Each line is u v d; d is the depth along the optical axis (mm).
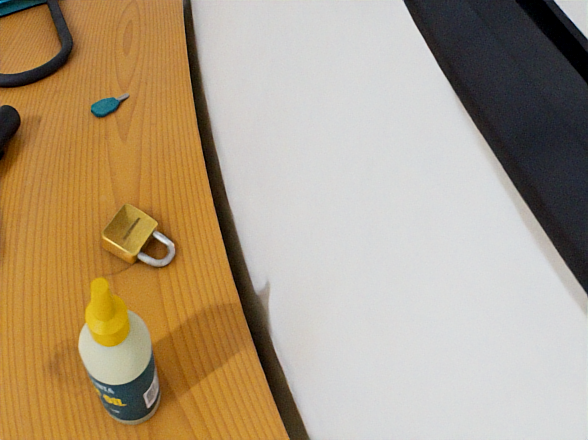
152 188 353
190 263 336
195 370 293
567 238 66
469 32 72
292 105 261
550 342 138
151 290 306
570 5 110
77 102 353
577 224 63
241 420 291
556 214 66
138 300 296
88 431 229
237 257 408
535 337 142
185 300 317
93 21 426
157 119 396
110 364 191
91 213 308
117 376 195
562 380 136
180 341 298
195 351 301
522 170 70
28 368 222
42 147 308
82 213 304
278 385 367
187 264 334
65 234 286
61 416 222
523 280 142
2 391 202
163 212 346
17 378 214
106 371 191
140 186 347
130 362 200
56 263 271
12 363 216
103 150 344
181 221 351
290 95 262
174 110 413
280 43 269
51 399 223
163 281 315
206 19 467
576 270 68
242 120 349
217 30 416
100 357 188
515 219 140
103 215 314
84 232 297
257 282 364
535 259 137
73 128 337
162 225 340
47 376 229
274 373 369
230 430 283
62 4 414
